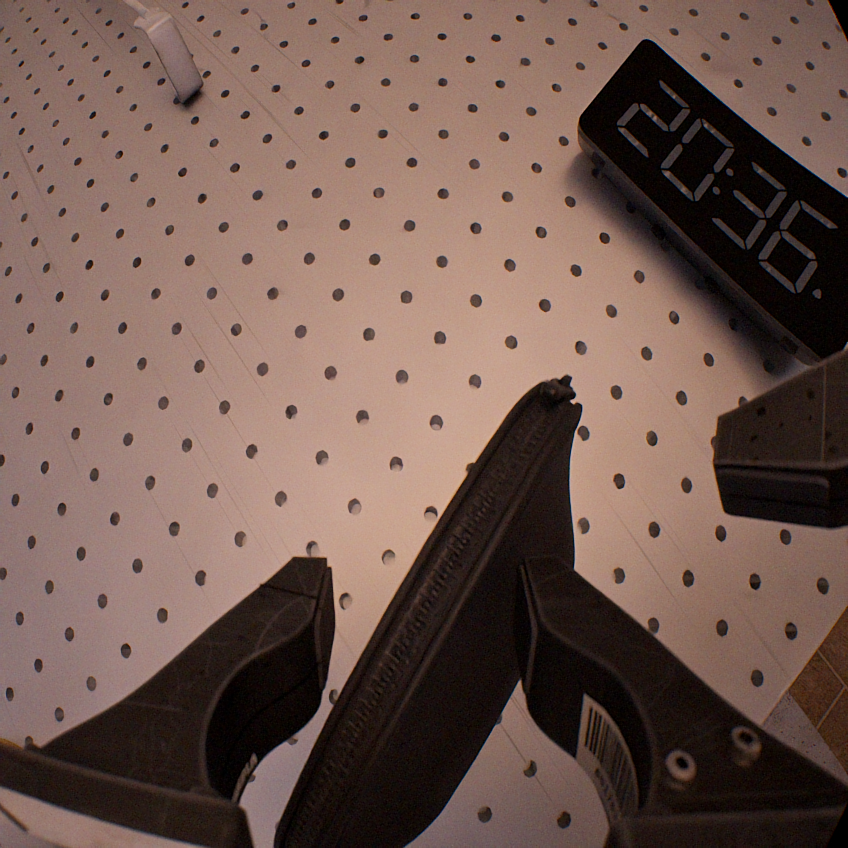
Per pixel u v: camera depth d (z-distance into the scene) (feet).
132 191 1.062
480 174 0.899
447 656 0.338
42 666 0.867
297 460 0.839
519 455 0.365
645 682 0.246
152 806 0.193
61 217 1.093
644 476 0.714
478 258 0.859
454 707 0.381
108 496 0.895
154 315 0.967
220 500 0.850
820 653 2.418
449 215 0.891
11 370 1.016
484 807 0.684
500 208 0.874
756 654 0.610
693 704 0.225
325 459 0.871
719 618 0.636
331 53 1.047
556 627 0.299
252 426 0.870
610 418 0.747
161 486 0.878
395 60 1.007
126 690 0.803
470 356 0.821
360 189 0.942
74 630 0.847
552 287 0.819
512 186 0.880
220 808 0.191
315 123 1.004
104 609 0.845
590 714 0.277
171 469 0.882
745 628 0.623
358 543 0.787
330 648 0.391
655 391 0.739
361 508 0.799
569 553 0.454
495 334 0.821
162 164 1.063
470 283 0.851
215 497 0.853
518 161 0.890
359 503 0.827
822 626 0.594
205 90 1.095
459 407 0.805
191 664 0.312
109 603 0.846
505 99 0.930
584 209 0.840
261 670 0.319
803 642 0.596
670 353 0.747
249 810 0.718
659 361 0.749
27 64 1.299
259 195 1.003
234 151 1.028
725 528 0.664
